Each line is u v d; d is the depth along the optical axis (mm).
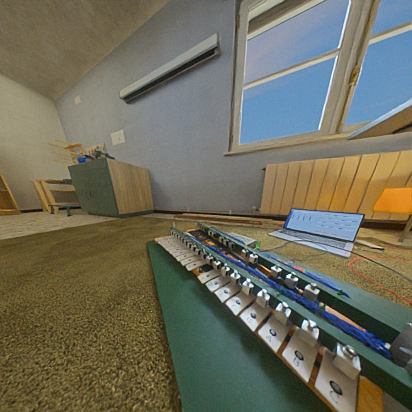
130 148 1562
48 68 1501
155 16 1031
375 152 746
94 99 1583
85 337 189
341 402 109
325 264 385
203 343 172
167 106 1206
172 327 193
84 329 201
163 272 333
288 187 881
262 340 172
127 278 327
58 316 222
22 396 134
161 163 1427
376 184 702
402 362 129
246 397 125
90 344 181
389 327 135
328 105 788
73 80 1633
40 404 129
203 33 930
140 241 593
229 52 898
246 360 154
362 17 647
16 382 143
